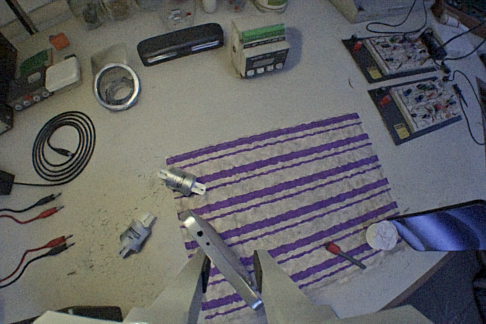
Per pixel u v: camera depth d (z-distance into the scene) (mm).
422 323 55
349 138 350
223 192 307
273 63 336
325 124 353
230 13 420
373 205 320
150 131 329
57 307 240
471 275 1028
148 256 276
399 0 469
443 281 1010
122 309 252
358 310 276
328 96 376
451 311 959
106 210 288
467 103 418
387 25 462
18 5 308
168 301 85
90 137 314
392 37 417
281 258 287
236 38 305
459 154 371
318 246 296
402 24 474
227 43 393
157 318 69
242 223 297
